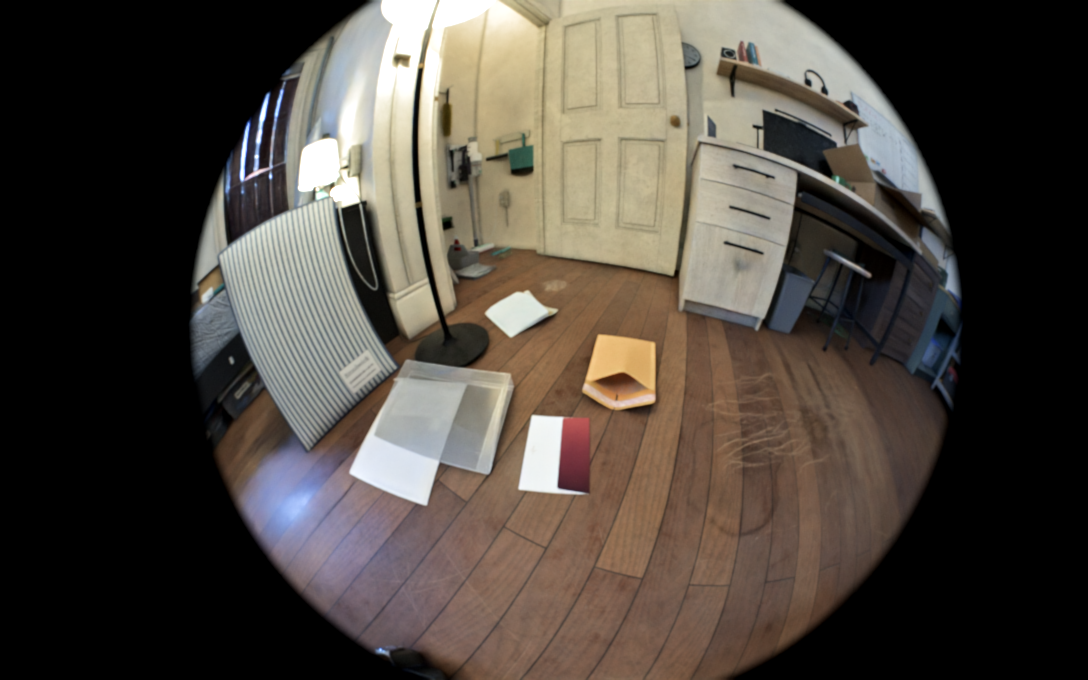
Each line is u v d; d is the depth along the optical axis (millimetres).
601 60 732
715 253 752
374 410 455
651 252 1313
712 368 637
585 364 667
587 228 1413
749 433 423
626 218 1278
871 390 387
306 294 303
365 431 391
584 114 1003
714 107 786
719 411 496
